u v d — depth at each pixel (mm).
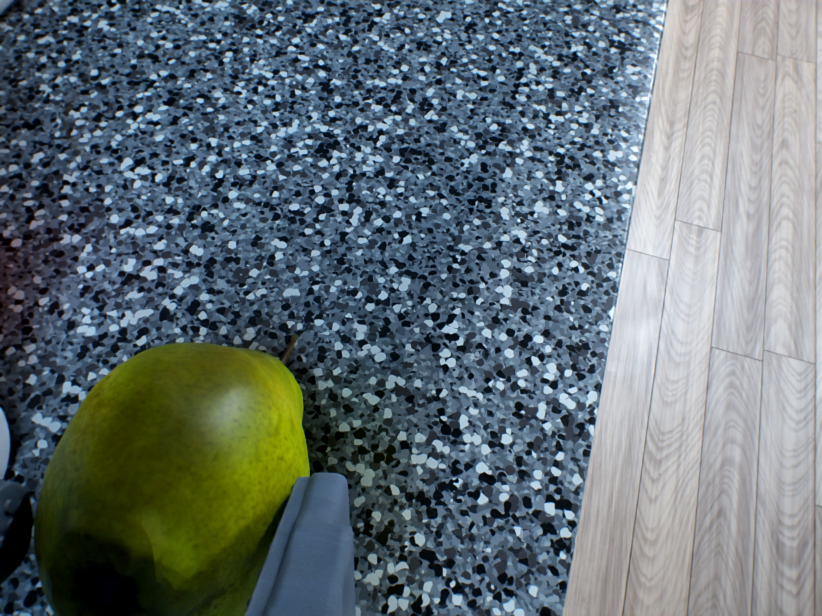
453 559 200
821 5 1717
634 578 1021
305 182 265
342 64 298
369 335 234
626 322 1236
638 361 1199
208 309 236
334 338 233
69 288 236
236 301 238
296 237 252
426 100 290
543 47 310
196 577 135
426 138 280
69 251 244
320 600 106
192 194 259
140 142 270
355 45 304
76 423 148
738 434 1143
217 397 147
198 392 146
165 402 142
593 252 257
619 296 1262
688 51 1604
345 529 127
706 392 1177
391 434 218
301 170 268
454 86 295
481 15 319
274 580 112
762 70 1586
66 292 236
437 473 212
